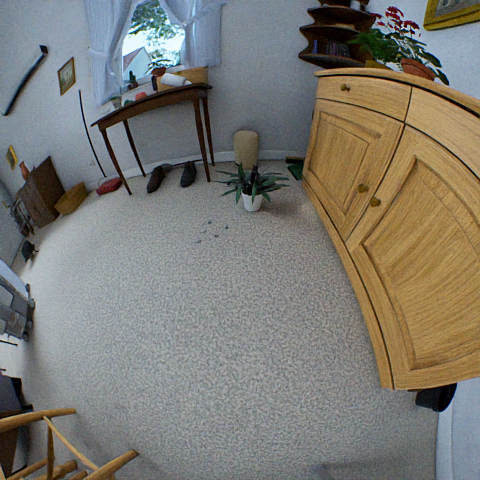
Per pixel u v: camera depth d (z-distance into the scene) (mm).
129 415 217
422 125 163
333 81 397
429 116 128
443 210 183
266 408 319
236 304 534
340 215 605
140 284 559
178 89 507
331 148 580
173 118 913
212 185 1020
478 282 87
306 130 1123
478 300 78
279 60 638
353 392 325
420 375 172
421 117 153
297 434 251
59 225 821
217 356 421
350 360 400
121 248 672
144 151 1065
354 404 295
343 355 414
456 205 147
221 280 591
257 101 913
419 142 195
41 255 578
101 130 537
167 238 718
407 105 172
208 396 336
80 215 882
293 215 832
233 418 294
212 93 819
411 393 244
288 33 412
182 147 1128
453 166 126
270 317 507
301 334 469
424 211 237
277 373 392
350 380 355
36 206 590
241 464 160
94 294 498
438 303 193
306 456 176
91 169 990
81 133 645
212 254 666
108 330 416
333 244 712
